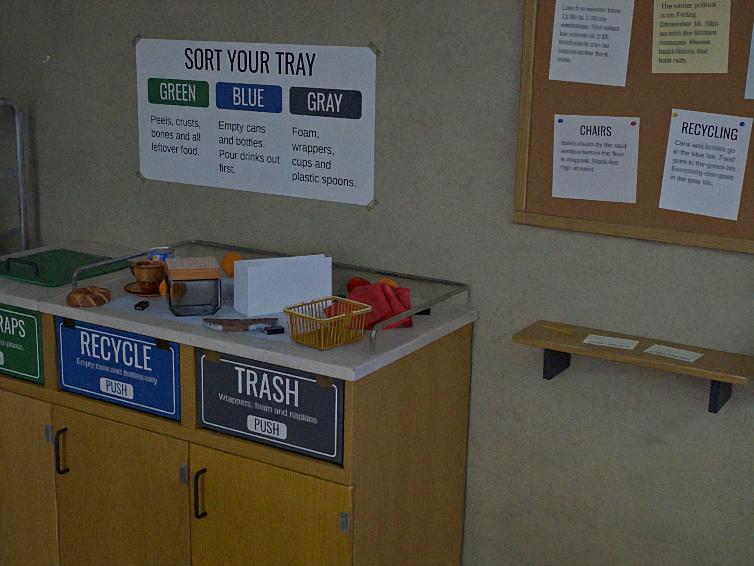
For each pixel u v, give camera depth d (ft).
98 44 11.189
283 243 10.480
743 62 7.971
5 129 12.136
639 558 9.218
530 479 9.605
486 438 9.752
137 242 11.451
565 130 8.764
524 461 9.600
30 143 11.977
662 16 8.200
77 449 9.603
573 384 9.215
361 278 9.718
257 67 10.225
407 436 8.797
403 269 9.850
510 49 8.917
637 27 8.314
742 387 8.486
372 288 8.864
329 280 9.479
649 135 8.429
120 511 9.476
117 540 9.569
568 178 8.831
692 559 8.976
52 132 11.772
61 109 11.637
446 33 9.180
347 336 8.363
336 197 10.058
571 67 8.638
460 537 9.989
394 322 8.385
